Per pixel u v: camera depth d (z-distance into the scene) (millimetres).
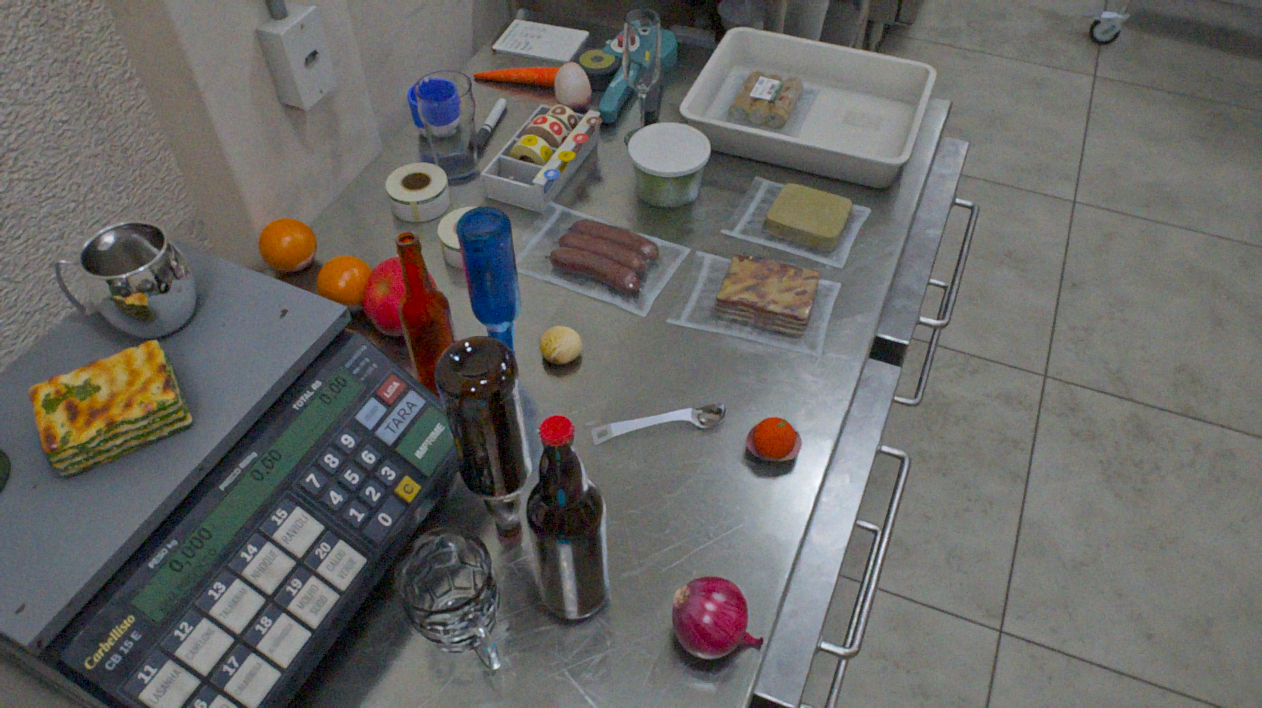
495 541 1048
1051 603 1748
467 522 1064
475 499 1084
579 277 1323
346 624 983
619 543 1045
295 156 1335
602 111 1537
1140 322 2217
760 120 1543
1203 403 2056
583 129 1456
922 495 1907
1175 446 1981
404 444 981
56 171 1094
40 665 803
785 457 1105
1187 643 1693
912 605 1748
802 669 1007
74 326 972
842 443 1202
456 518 1067
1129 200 2512
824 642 1075
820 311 1277
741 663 953
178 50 1099
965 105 2804
